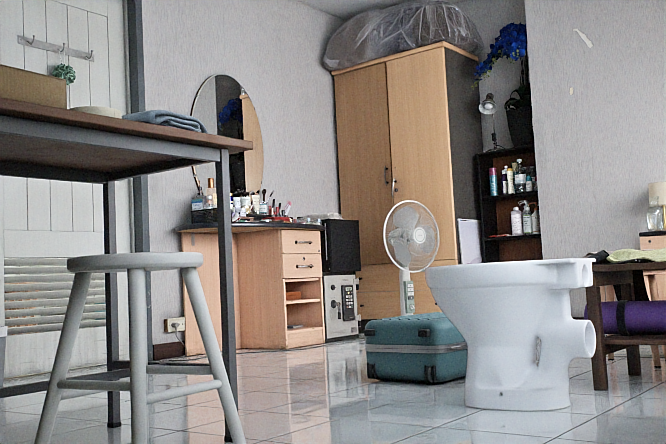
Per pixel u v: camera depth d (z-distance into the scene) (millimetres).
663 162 4246
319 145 5311
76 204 3807
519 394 2006
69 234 3755
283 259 4273
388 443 1683
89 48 3956
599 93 4478
